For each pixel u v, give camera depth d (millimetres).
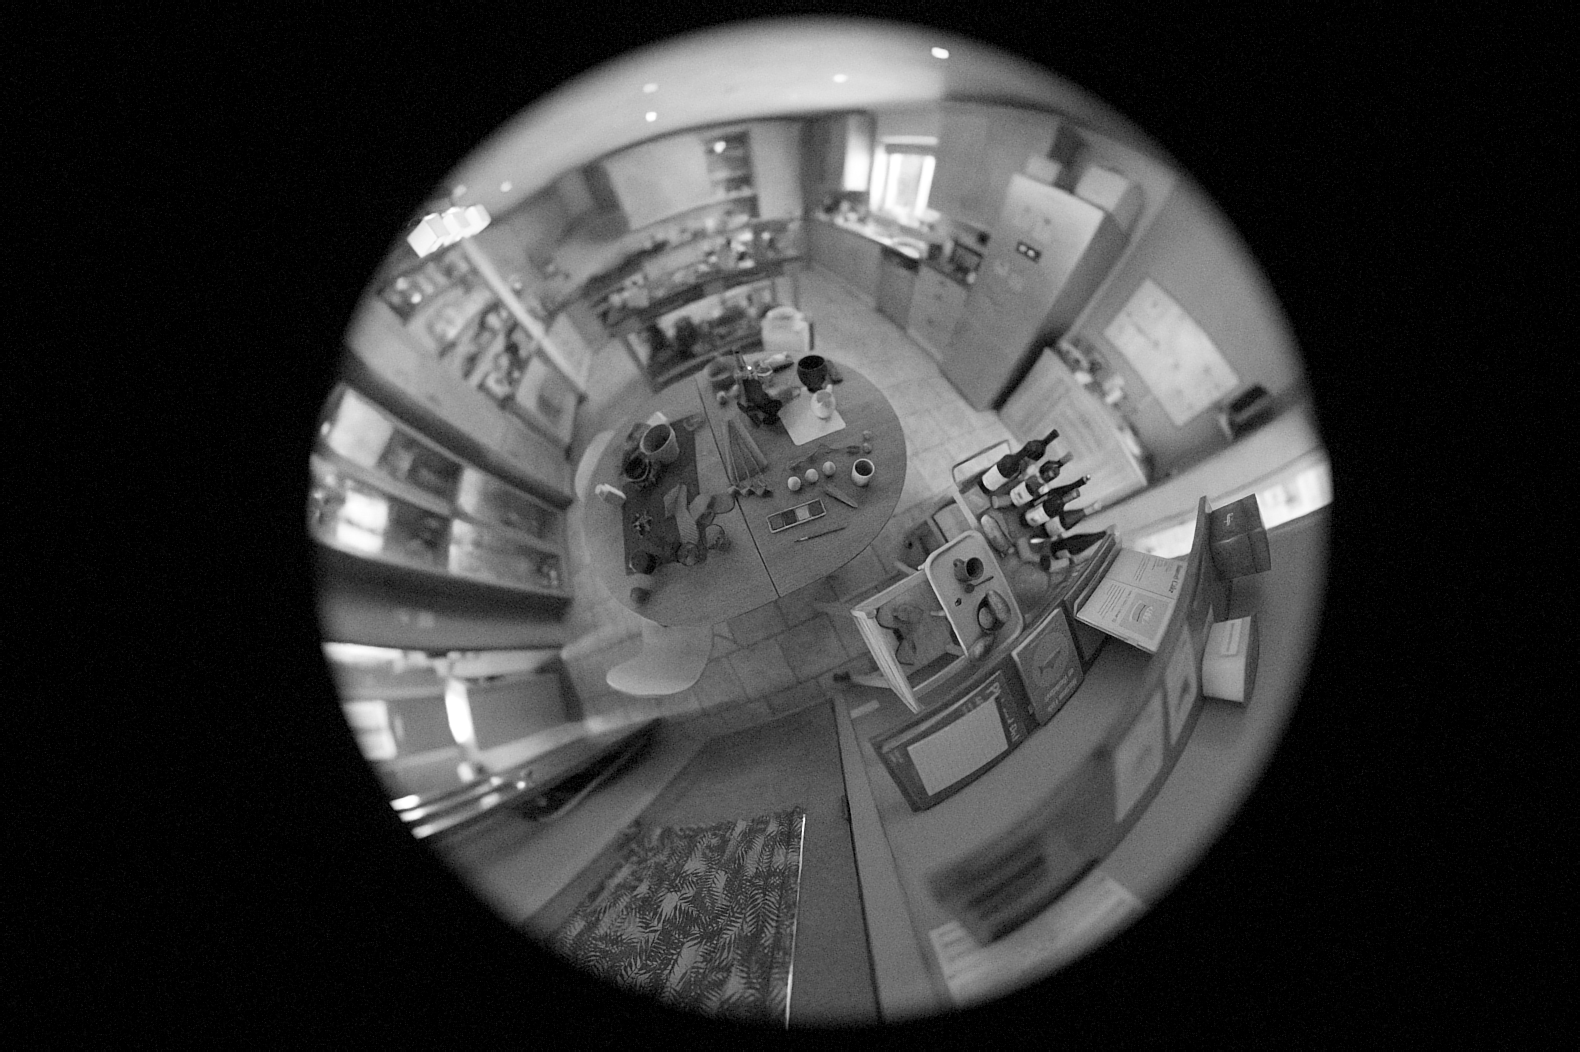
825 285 2689
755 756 874
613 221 1258
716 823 417
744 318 2060
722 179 1382
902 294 1919
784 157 1203
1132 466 910
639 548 852
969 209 882
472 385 657
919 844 225
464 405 584
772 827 374
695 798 577
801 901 148
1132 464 901
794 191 1723
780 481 931
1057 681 370
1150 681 110
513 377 958
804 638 1451
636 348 2365
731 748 1022
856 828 317
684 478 936
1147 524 856
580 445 1916
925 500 1707
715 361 1054
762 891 173
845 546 861
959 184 751
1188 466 545
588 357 2359
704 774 771
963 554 821
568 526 1656
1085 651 392
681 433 1002
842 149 1015
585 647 1364
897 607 919
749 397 921
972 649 669
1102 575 430
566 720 1140
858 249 1908
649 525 853
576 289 1737
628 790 616
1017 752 328
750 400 970
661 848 281
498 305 643
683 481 932
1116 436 952
